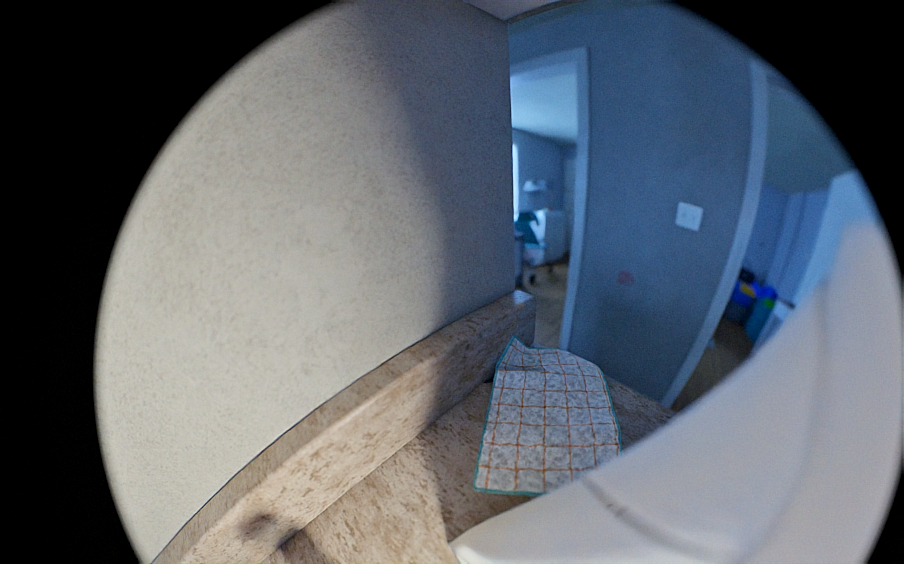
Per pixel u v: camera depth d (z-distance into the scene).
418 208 0.196
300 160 0.085
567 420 0.300
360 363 0.231
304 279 0.145
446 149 0.173
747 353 1.856
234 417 0.122
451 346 0.274
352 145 0.109
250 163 0.054
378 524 0.201
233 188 0.054
